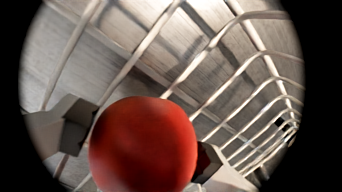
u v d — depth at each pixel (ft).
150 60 0.305
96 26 0.253
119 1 0.240
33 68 0.262
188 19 0.278
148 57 0.301
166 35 0.286
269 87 0.419
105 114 0.183
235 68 0.357
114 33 0.266
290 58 0.188
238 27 0.304
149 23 0.269
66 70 0.281
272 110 0.485
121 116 0.164
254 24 0.306
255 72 0.377
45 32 0.236
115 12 0.248
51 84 0.213
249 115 0.465
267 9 0.292
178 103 0.378
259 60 0.359
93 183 0.511
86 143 0.306
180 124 0.175
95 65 0.289
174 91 0.276
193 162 0.170
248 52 0.341
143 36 0.279
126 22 0.260
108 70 0.299
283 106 0.492
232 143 0.532
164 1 0.254
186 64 0.326
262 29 0.316
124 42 0.278
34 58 0.253
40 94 0.293
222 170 0.195
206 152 0.210
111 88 0.237
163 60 0.311
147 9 0.256
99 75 0.301
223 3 0.273
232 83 0.379
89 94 0.318
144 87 0.335
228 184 0.182
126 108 0.174
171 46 0.299
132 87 0.330
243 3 0.278
